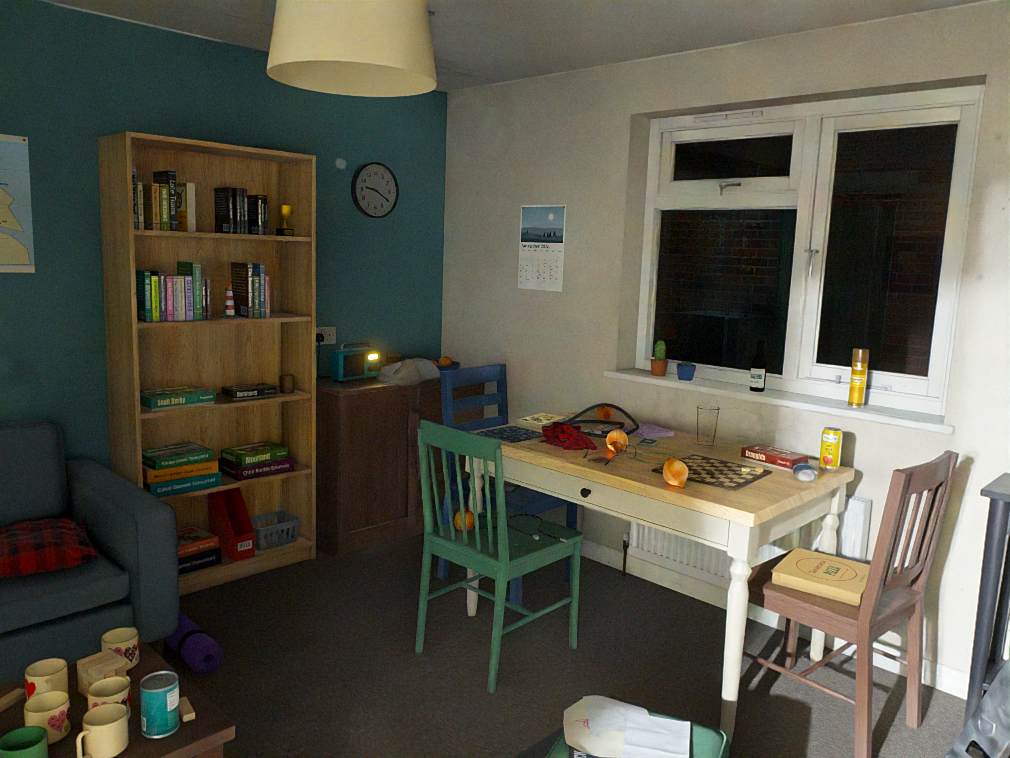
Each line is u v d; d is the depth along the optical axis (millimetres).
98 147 3088
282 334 3747
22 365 3017
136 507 2595
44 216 3004
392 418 3847
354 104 3912
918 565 2437
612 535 3777
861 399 2948
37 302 3025
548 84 3821
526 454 2867
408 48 1495
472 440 2592
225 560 3463
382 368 4047
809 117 3106
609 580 3619
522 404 4121
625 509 2622
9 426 2795
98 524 2734
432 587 3474
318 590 3401
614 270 3640
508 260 4106
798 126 3162
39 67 2928
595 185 3675
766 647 3047
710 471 2637
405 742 2380
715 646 3040
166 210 3073
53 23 2941
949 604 2758
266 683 2670
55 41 2953
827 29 2885
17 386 3014
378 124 4029
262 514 3744
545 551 2763
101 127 3105
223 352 3560
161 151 3252
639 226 3664
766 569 2642
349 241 3997
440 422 4067
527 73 3811
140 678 1876
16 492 2769
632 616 3267
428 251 4374
